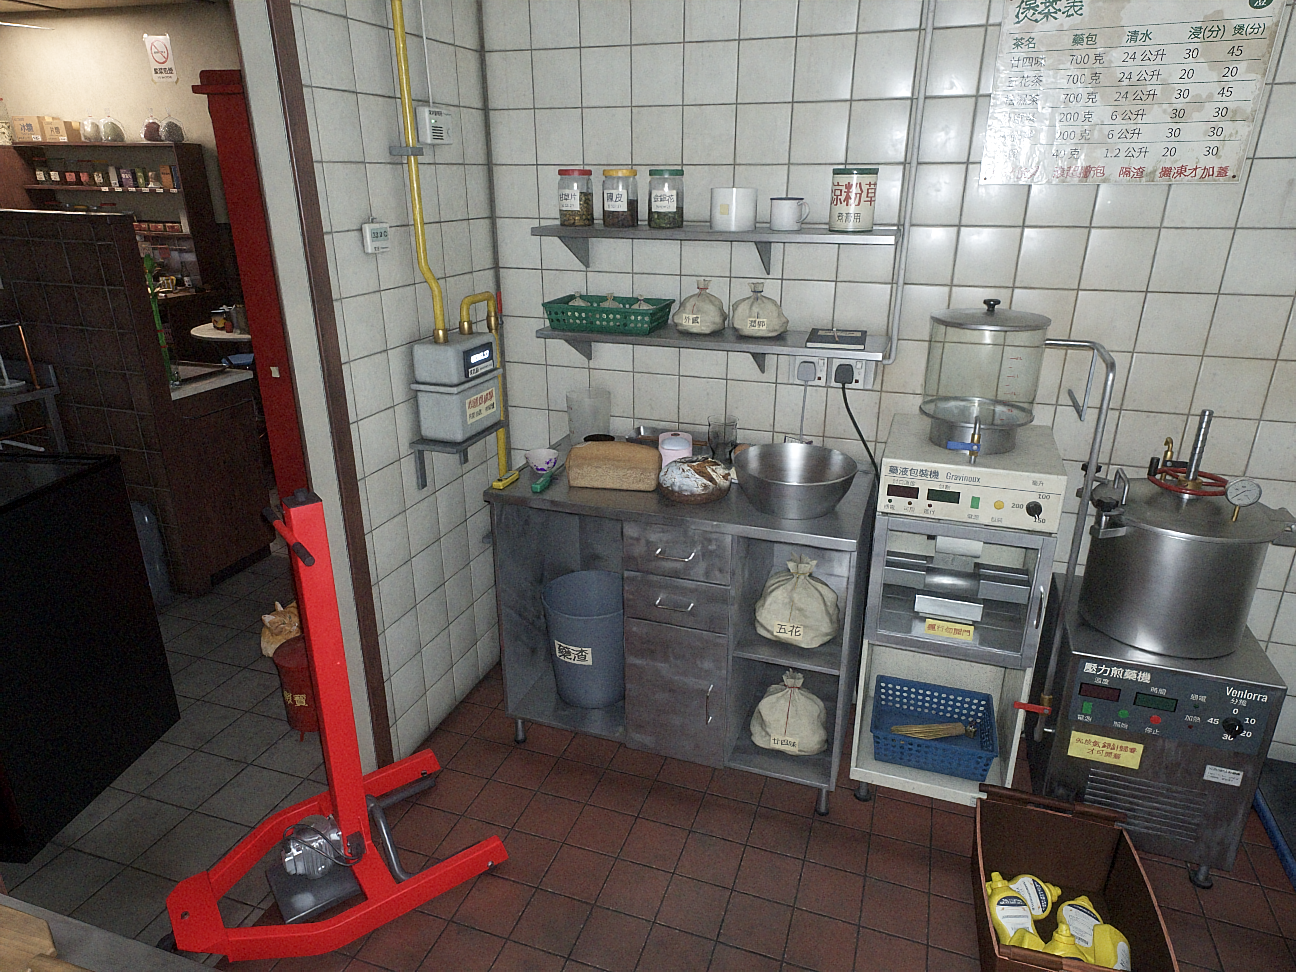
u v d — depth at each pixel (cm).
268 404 242.1
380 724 232.8
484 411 239.3
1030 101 203.1
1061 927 174.6
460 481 260.1
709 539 207.5
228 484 353.3
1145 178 200.8
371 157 203.7
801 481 224.8
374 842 219.5
